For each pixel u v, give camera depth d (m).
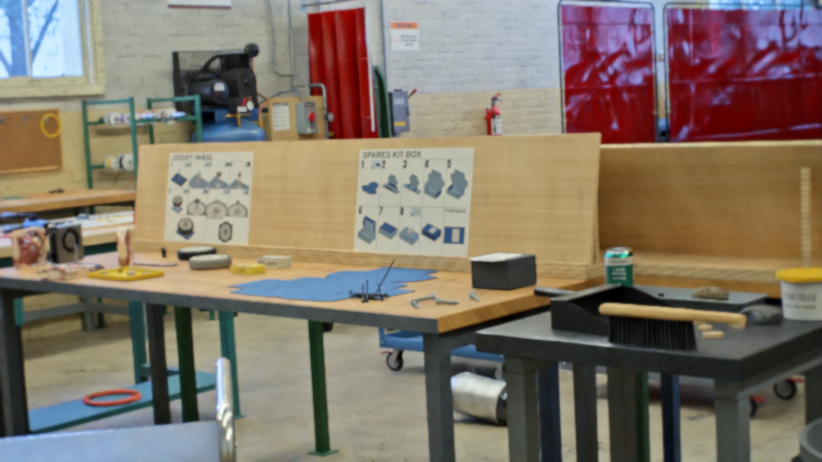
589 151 3.163
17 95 7.782
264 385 6.291
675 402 3.928
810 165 2.902
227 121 8.523
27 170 7.855
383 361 6.717
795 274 2.695
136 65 8.474
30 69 7.949
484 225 3.368
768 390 5.648
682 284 3.092
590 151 3.161
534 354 2.642
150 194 4.326
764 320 2.638
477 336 2.738
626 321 2.516
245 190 4.005
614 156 3.228
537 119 11.862
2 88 7.705
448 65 10.878
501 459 4.800
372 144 3.654
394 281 3.258
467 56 11.065
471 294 2.924
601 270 3.179
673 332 2.450
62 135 8.068
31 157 7.876
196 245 4.119
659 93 13.278
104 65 8.267
